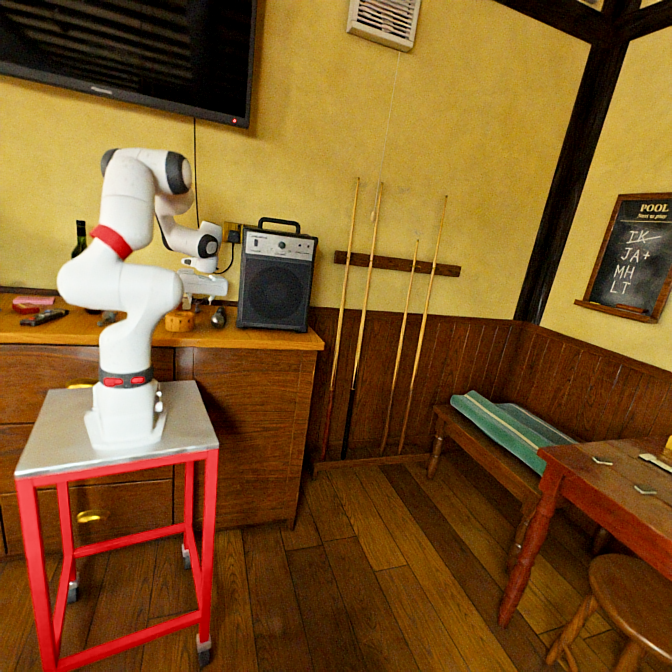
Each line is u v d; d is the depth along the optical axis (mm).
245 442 1398
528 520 1471
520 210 2024
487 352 2280
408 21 1491
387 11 1474
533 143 1916
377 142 1664
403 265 1871
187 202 1110
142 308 827
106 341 836
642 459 1186
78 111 1301
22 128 1268
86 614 1190
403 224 1831
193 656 1120
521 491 1518
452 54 1643
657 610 972
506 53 1719
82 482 1242
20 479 710
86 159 1351
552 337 2100
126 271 811
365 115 1610
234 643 1170
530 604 1447
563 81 1857
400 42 1506
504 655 1249
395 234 1835
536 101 1845
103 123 1333
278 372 1348
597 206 1890
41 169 1320
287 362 1340
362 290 1876
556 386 2079
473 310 2141
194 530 1446
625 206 1742
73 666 900
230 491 1447
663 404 1596
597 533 1720
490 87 1747
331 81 1525
